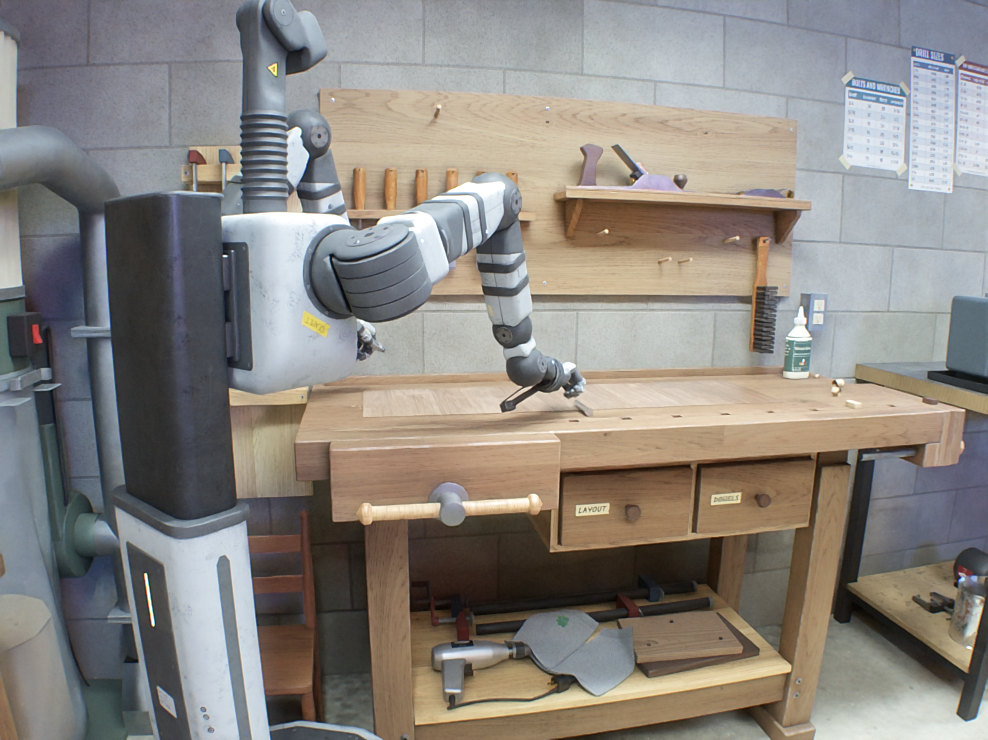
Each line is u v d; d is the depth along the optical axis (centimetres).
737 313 189.5
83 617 168.9
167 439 77.2
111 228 79.5
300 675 138.6
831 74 182.5
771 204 172.3
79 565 151.3
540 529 141.4
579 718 143.1
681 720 166.8
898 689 173.6
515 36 164.6
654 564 198.7
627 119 171.9
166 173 154.6
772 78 179.3
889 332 201.0
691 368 187.1
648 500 134.5
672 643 155.1
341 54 157.6
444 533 184.2
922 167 193.4
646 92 173.4
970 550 199.2
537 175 170.2
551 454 114.3
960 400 160.4
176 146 154.0
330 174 118.0
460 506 106.9
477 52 163.6
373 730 162.7
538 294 175.7
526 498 111.1
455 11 160.7
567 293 177.1
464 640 163.1
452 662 146.8
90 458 162.5
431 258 83.9
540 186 170.8
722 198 169.4
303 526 155.3
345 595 182.0
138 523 82.5
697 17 172.3
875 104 186.7
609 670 150.7
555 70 168.0
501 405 124.1
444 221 87.0
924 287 201.0
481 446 111.7
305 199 119.4
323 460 112.4
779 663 151.6
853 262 194.2
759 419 128.9
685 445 124.8
